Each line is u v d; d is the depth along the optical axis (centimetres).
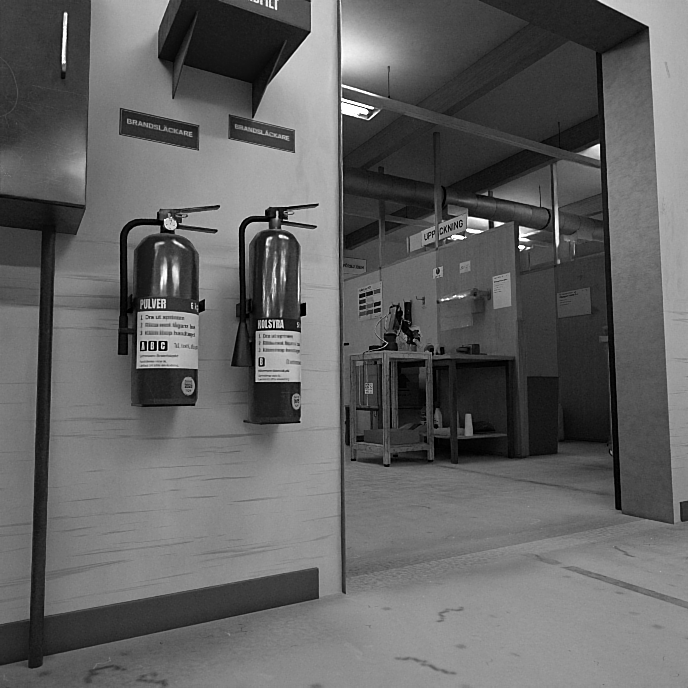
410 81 487.5
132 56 144.9
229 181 155.4
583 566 185.2
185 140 150.0
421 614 146.9
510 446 471.9
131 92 144.1
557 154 556.7
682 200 264.3
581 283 629.2
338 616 146.0
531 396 491.4
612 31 260.1
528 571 180.6
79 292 135.0
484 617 144.6
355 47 438.4
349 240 959.9
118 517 135.8
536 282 684.3
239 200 156.5
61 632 127.2
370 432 456.6
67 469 131.1
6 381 126.4
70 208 115.8
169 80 149.1
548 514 261.8
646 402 252.7
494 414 498.7
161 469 141.4
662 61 264.0
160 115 147.3
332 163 172.0
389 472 397.9
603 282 605.4
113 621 132.6
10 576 124.2
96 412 135.0
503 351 491.7
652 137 253.9
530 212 708.5
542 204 817.2
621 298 264.7
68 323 133.3
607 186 280.4
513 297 483.3
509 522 246.8
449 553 201.1
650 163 254.4
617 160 268.6
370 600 156.9
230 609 146.3
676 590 162.7
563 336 648.0
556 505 281.7
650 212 253.7
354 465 436.1
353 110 454.7
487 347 508.7
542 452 495.2
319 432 163.6
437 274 572.3
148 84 146.4
